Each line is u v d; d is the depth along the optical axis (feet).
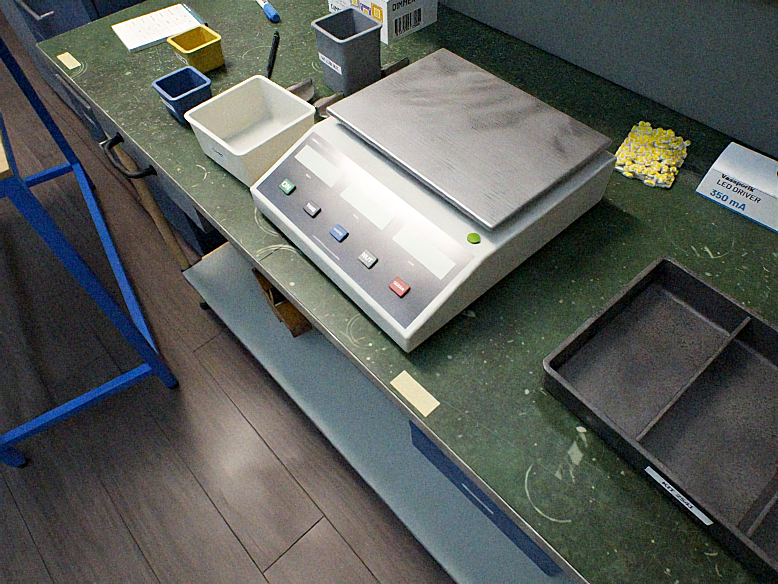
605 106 2.579
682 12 2.325
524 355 1.770
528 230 1.791
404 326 1.679
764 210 2.039
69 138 7.143
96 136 6.270
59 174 6.119
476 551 3.366
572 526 1.448
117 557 4.003
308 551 3.992
